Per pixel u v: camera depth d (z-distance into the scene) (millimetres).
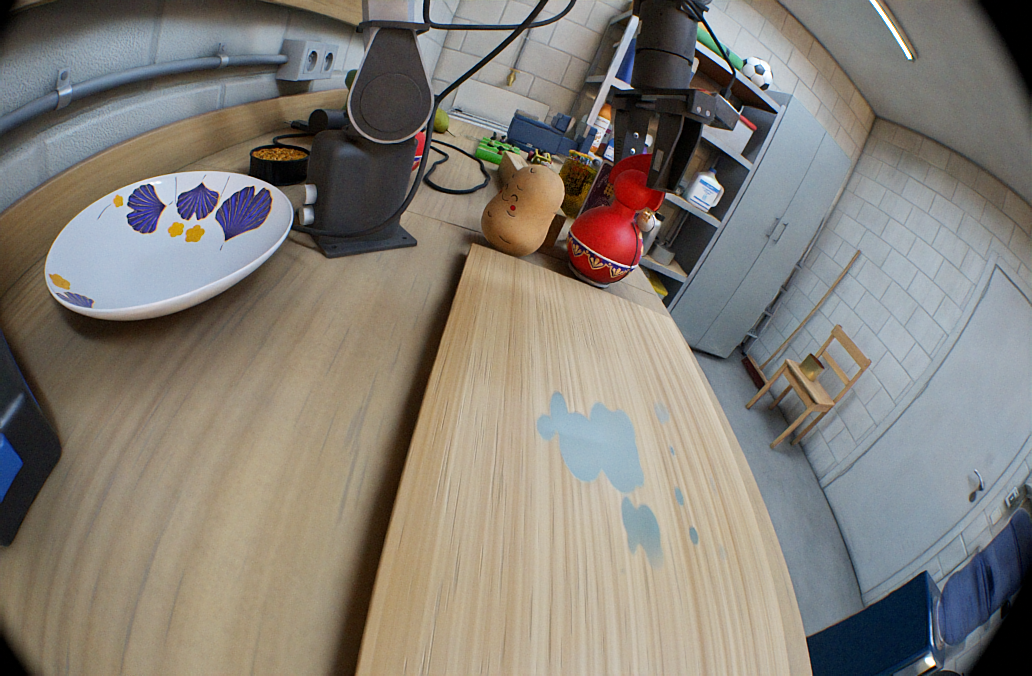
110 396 108
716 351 2407
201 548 90
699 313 2198
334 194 244
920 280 1199
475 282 271
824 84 1440
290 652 77
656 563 136
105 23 84
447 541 121
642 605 117
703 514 167
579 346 253
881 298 1541
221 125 342
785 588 150
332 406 168
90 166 152
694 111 222
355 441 159
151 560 73
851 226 1845
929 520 744
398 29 179
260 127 441
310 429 154
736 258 1937
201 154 327
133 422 108
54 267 91
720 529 161
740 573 138
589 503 154
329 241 268
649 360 273
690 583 130
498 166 702
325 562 111
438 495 135
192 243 200
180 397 131
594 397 216
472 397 183
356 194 258
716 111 269
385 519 135
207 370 150
